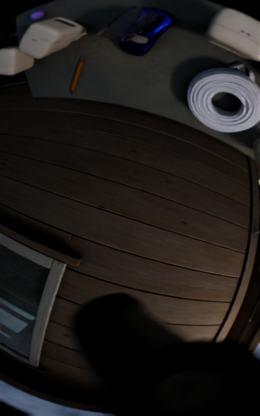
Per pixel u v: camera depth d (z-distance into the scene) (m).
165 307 0.438
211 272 0.493
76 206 0.503
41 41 0.075
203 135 0.698
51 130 0.590
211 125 0.275
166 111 0.330
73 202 0.506
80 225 0.487
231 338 0.457
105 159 0.570
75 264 0.418
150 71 0.220
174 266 0.486
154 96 0.292
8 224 0.449
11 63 0.109
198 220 0.544
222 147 0.691
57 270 0.411
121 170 0.563
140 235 0.502
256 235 0.551
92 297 0.423
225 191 0.604
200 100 0.222
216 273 0.494
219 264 0.504
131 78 0.251
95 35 0.125
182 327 0.417
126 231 0.500
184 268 0.487
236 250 0.531
